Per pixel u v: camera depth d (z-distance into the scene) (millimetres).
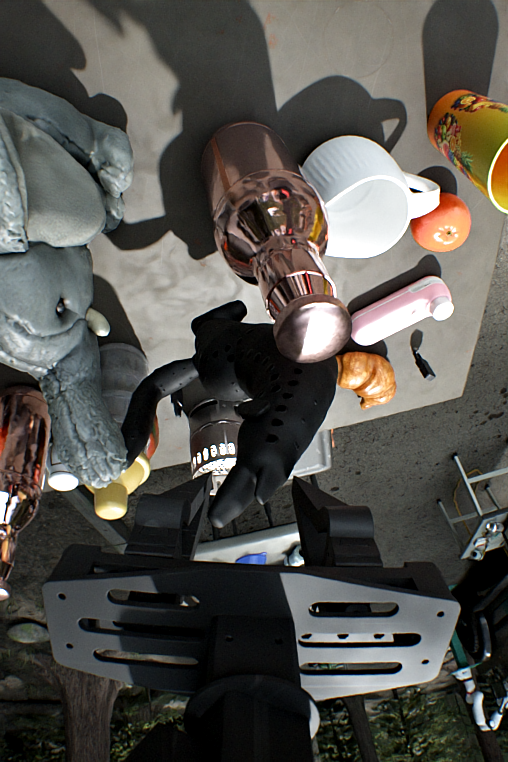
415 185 404
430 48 358
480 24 346
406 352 641
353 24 338
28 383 561
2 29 295
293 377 281
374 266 525
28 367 274
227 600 146
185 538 220
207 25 324
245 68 353
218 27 326
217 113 377
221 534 3064
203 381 365
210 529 2981
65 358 283
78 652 153
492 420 2638
